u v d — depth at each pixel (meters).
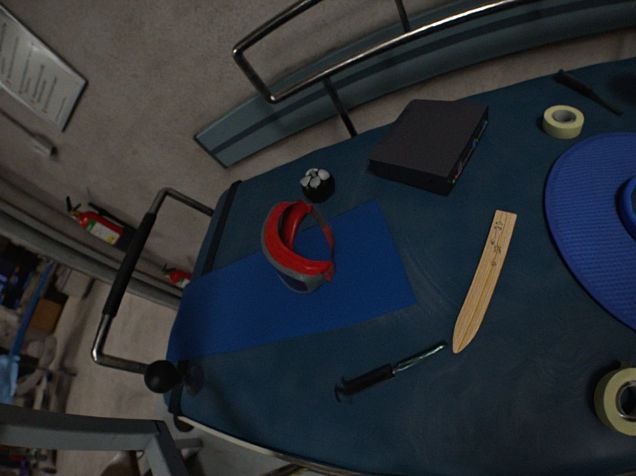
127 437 0.167
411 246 0.301
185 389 0.373
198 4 0.384
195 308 0.458
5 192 0.872
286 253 0.310
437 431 0.190
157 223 1.165
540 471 0.129
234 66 0.510
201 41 0.454
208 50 0.474
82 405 2.043
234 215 0.562
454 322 0.232
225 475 0.965
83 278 3.642
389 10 0.385
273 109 0.590
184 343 0.424
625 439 0.100
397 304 0.271
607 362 0.137
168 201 0.996
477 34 0.376
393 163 0.329
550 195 0.227
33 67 0.434
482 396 0.185
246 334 0.362
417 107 0.363
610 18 0.254
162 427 0.205
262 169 0.811
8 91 0.471
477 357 0.204
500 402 0.174
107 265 1.313
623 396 0.117
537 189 0.243
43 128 0.629
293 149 0.729
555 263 0.201
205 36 0.445
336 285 0.327
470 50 0.408
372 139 0.447
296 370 0.296
